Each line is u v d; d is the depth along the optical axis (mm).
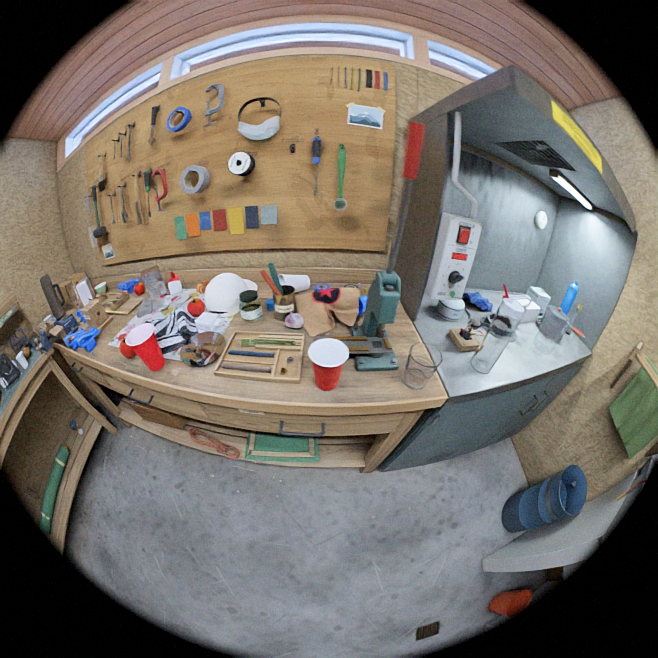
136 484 581
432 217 525
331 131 581
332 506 754
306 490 832
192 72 357
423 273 608
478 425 592
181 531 454
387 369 498
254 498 756
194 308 635
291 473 916
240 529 578
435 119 386
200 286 808
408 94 481
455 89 425
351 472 931
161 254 818
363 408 423
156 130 483
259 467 925
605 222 298
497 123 291
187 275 888
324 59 395
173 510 550
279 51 366
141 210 656
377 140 595
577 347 494
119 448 730
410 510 693
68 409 605
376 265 896
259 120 543
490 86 152
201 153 590
